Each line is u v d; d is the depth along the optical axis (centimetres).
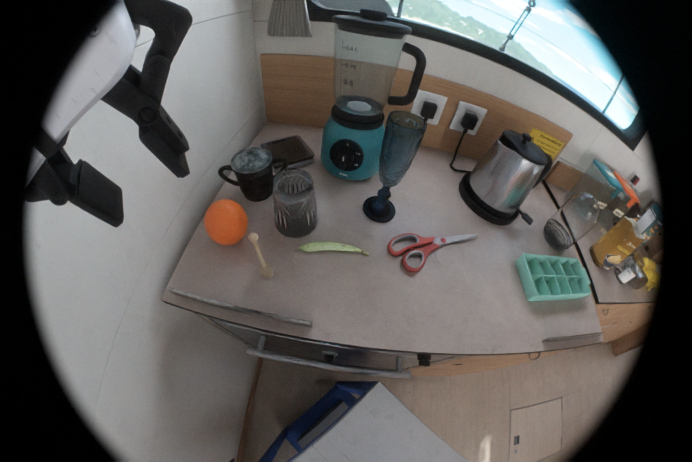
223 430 58.4
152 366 29.8
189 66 28.7
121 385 21.6
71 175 7.1
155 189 29.2
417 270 38.1
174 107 28.8
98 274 19.8
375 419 28.6
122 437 18.2
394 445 26.3
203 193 42.9
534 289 35.3
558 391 94.9
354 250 39.6
